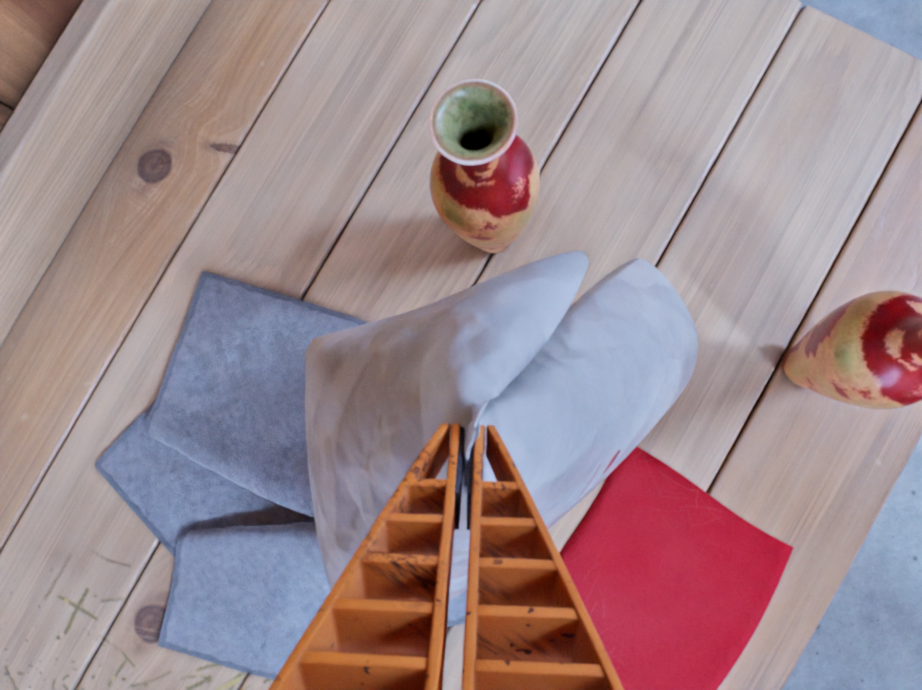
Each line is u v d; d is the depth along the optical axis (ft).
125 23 1.297
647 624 1.265
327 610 0.364
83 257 1.446
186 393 1.369
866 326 0.935
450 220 1.044
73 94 1.275
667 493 1.285
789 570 1.253
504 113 0.849
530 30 1.402
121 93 1.380
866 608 3.899
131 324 1.427
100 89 1.326
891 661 3.857
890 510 3.939
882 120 1.317
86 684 1.356
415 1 1.432
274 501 1.312
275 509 1.345
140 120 1.465
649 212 1.342
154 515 1.368
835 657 3.889
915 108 1.318
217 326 1.385
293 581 1.293
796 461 1.271
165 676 1.342
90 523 1.388
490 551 0.437
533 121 1.382
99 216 1.452
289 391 1.351
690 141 1.348
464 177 0.977
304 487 1.285
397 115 1.411
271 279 1.402
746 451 1.281
